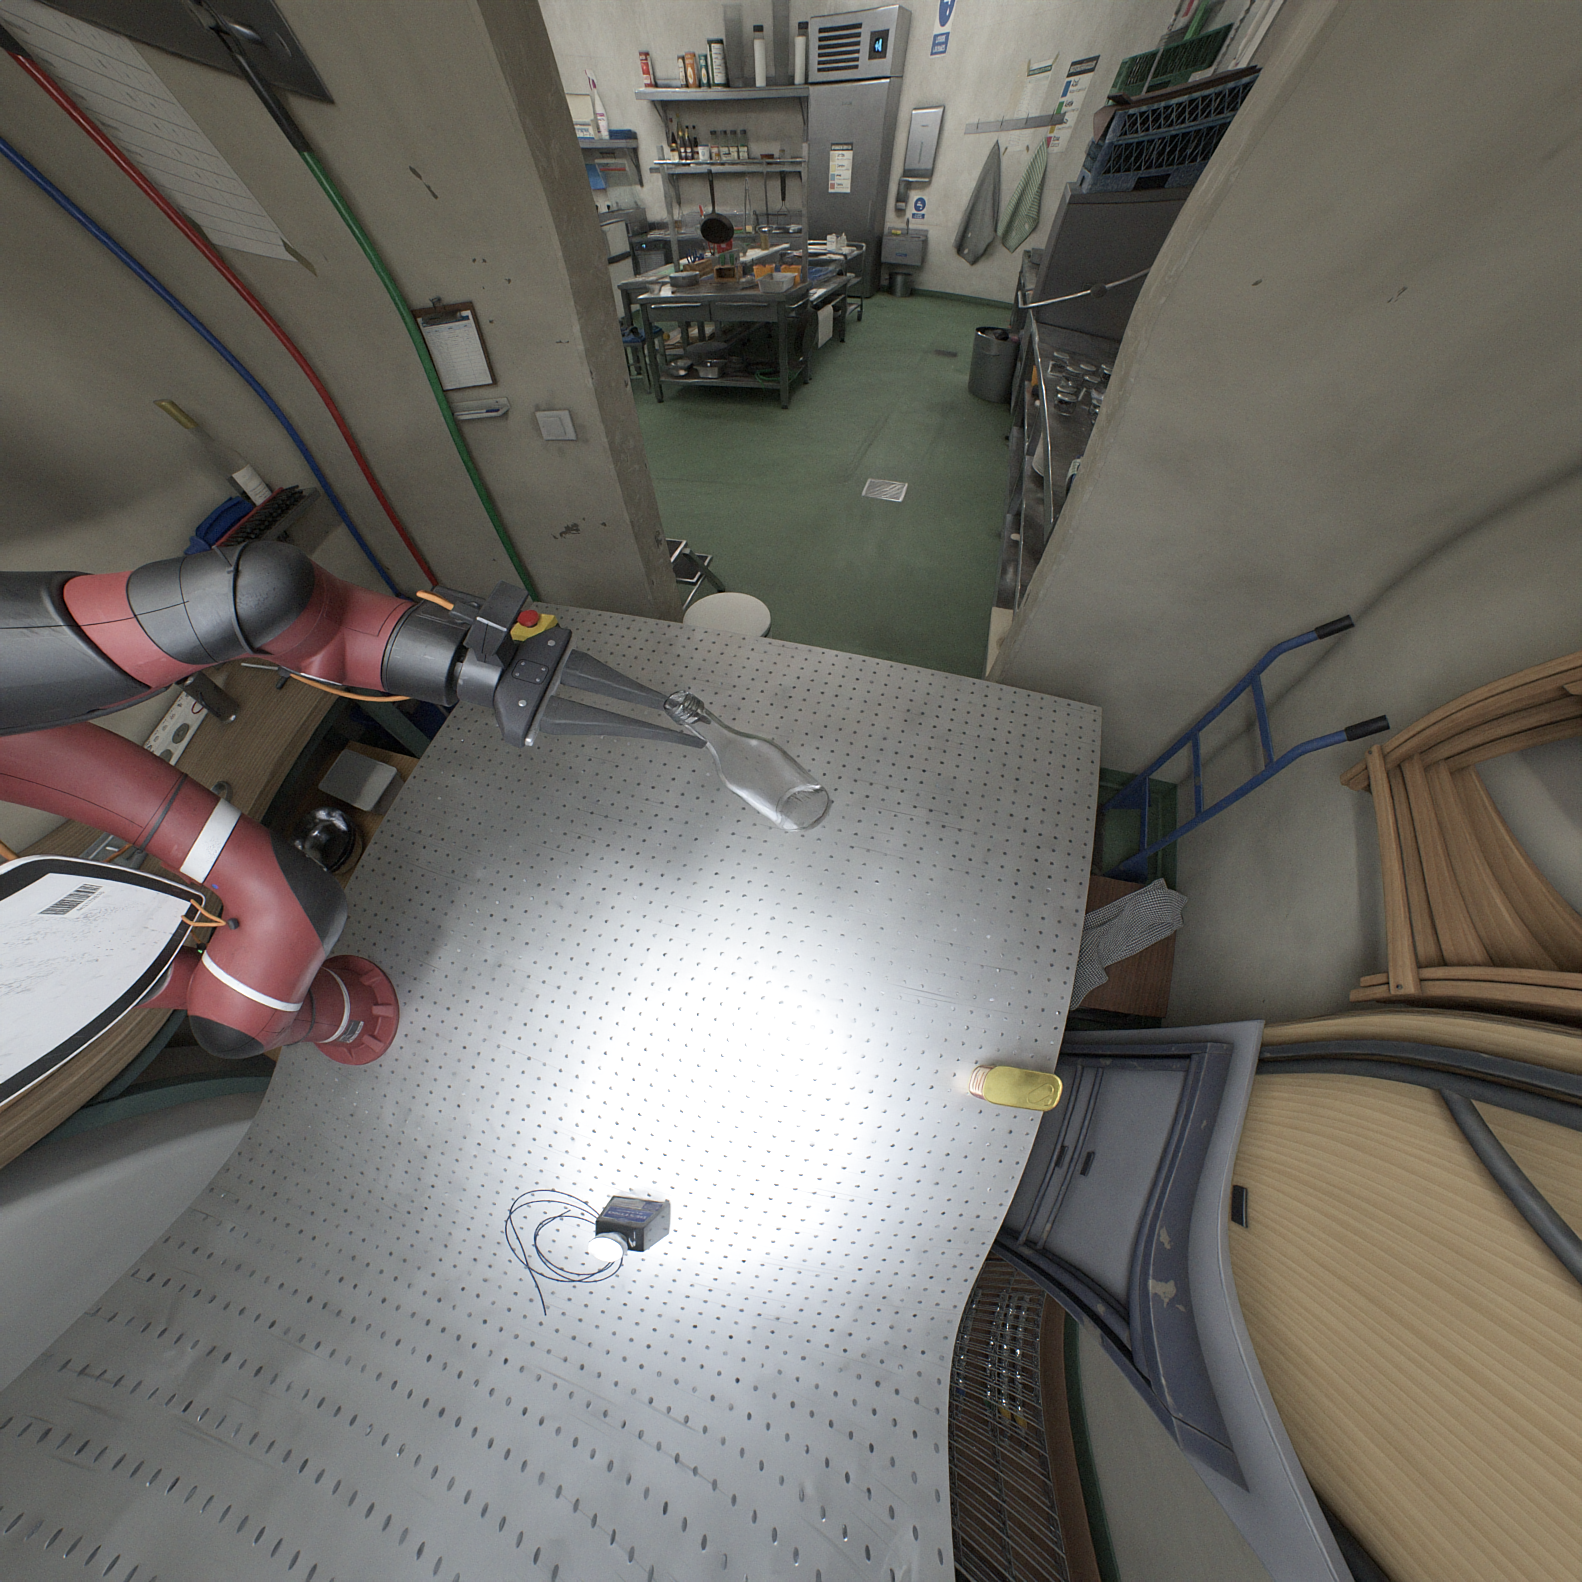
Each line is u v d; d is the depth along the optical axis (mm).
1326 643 1070
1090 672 1465
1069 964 807
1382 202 501
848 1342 525
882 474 2868
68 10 677
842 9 3540
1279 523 863
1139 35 3402
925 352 3931
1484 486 670
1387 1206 470
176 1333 547
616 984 807
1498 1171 410
